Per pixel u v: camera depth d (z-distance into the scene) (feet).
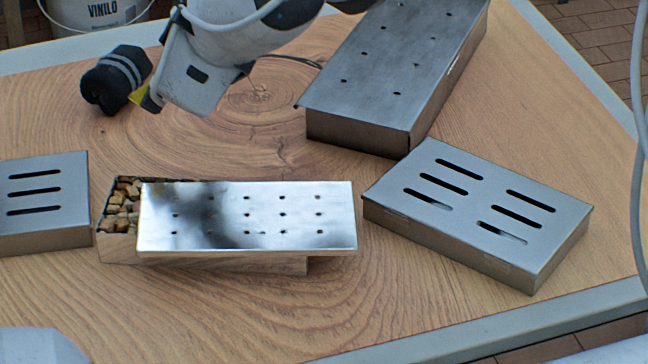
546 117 4.375
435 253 3.760
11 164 3.983
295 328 3.493
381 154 4.160
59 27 9.219
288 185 3.779
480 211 3.757
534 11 5.050
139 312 3.548
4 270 3.700
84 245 3.782
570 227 3.687
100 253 3.700
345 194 3.757
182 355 3.403
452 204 3.787
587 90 4.527
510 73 4.624
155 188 3.747
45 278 3.671
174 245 3.564
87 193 3.848
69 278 3.672
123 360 3.384
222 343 3.443
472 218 3.729
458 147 4.223
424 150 4.025
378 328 3.490
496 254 3.588
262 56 4.734
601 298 3.585
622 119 4.377
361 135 4.145
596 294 3.600
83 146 4.248
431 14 4.658
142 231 3.603
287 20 3.048
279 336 3.466
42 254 3.765
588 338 6.822
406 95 4.184
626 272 3.670
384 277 3.671
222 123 4.355
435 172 3.925
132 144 4.254
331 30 4.898
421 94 4.188
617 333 6.848
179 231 3.609
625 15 9.973
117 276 3.680
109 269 3.707
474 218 3.729
